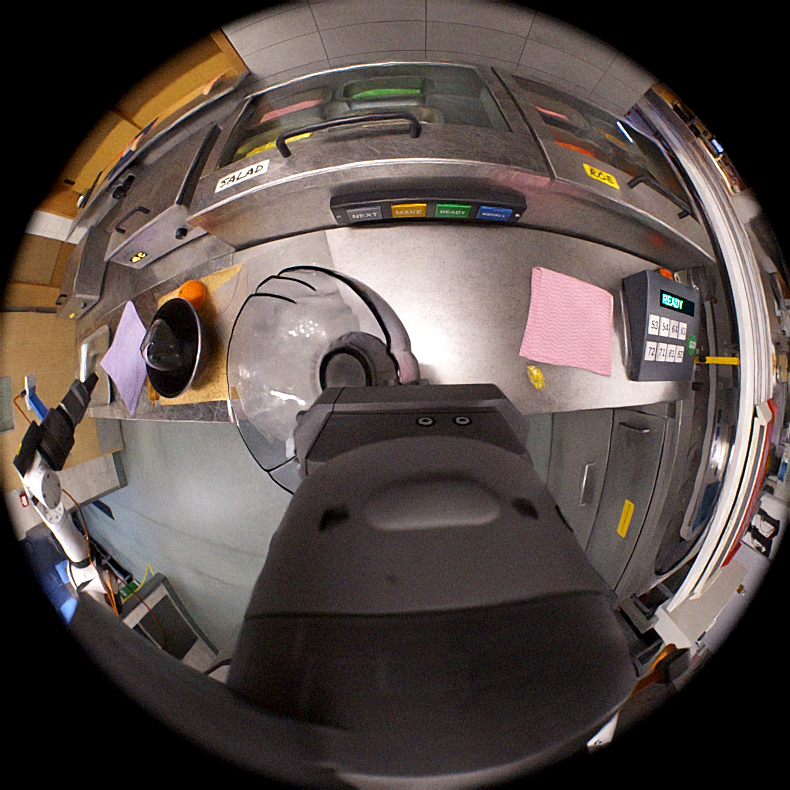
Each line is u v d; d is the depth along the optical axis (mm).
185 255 383
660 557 460
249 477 1328
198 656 1287
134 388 412
